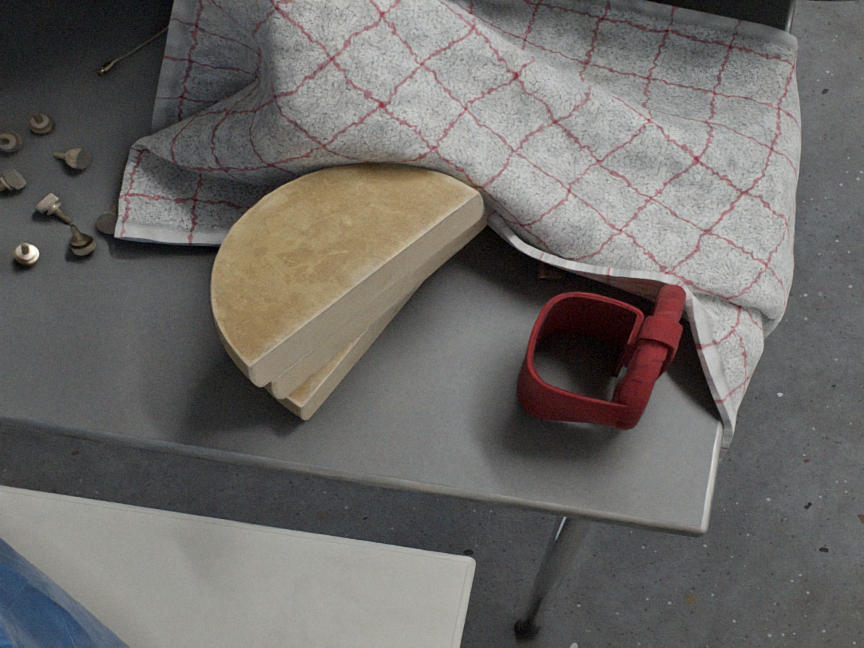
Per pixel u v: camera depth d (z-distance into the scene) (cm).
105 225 83.5
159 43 87.8
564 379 81.8
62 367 81.9
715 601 150.8
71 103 86.6
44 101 86.7
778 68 87.1
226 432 80.8
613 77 86.5
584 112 79.8
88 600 81.1
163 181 83.8
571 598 150.8
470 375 81.9
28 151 85.7
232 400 81.4
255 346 73.1
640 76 86.8
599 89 81.1
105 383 81.6
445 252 79.7
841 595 151.1
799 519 153.4
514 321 82.8
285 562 81.7
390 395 81.5
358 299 75.4
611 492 80.0
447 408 81.3
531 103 79.1
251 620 80.8
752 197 83.2
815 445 155.7
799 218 163.3
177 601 81.1
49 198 83.6
